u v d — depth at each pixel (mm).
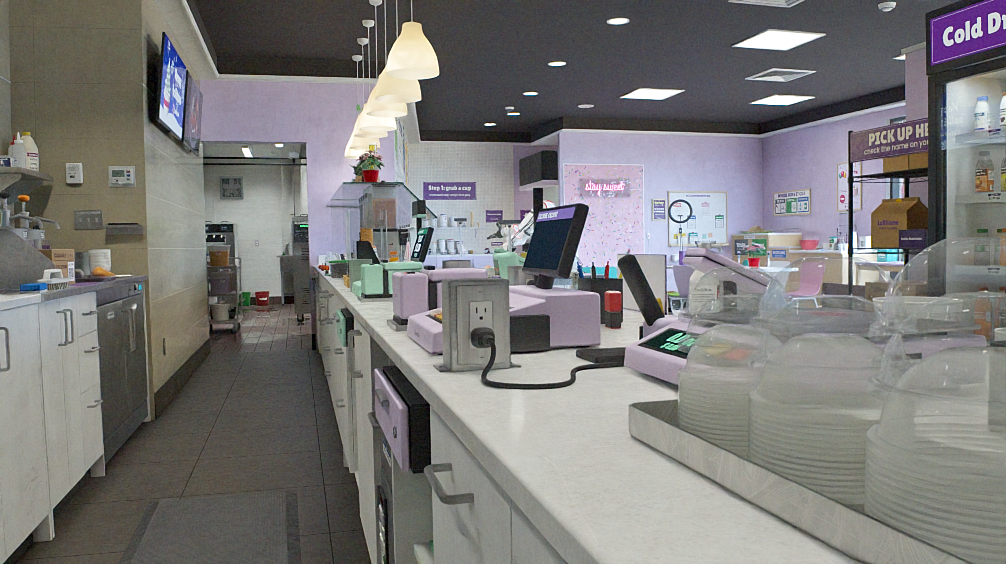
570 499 545
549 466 627
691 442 602
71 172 4536
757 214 12602
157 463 3767
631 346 1069
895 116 9699
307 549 2672
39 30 4475
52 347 2863
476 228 12809
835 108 10546
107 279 3771
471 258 12485
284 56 7519
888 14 6324
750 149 12514
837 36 7035
